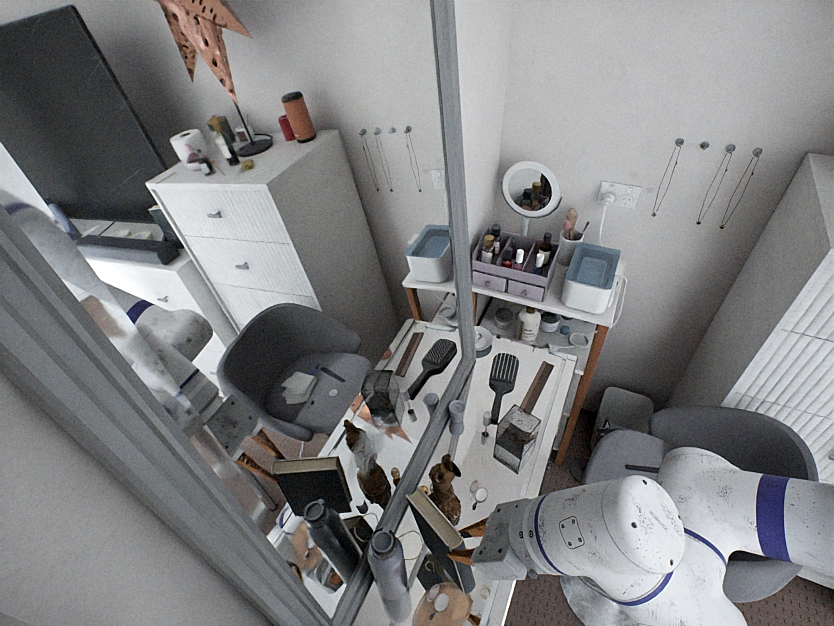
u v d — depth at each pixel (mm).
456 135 931
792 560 556
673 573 534
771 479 589
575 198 1547
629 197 1459
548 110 1403
